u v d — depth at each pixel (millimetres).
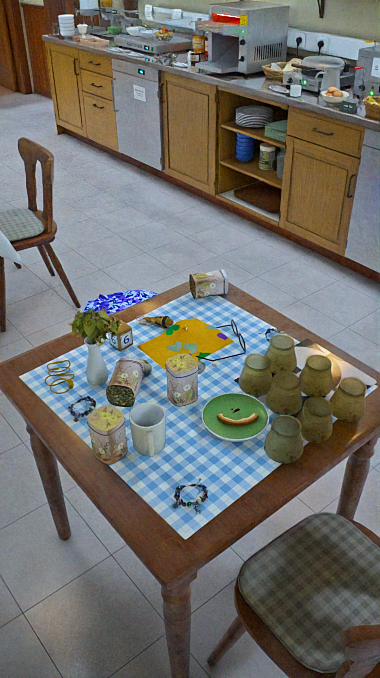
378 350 2784
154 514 1157
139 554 1089
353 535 1419
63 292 3235
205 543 1102
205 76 3588
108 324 1348
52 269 3340
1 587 1820
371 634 883
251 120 3578
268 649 1222
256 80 3479
